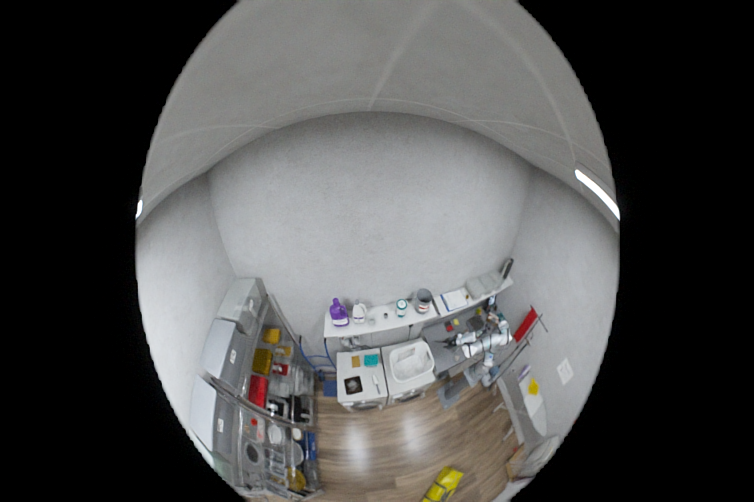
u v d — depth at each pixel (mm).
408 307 1506
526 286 1373
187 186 366
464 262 1509
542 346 883
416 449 1172
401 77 315
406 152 926
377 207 1075
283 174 836
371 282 1384
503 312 1830
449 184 1075
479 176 1073
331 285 1324
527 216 1321
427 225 1212
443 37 113
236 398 554
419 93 430
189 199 413
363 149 878
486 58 113
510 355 1406
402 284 1466
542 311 1015
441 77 268
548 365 661
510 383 1316
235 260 1012
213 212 748
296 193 917
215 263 774
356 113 763
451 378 1991
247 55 65
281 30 63
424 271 1442
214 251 769
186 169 214
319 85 320
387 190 1030
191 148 144
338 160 882
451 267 1498
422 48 163
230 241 920
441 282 1573
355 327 1341
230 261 1000
